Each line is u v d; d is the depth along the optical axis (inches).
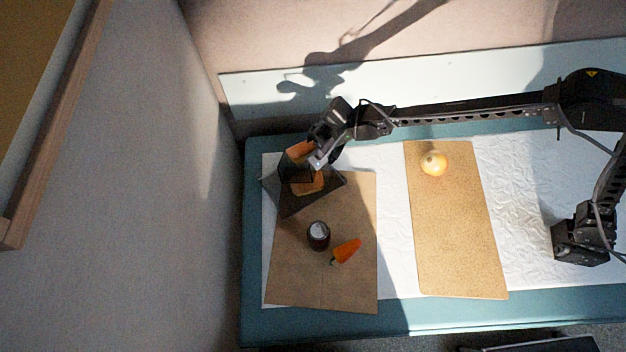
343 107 32.75
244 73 37.48
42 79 13.44
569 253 33.42
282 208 39.89
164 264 23.35
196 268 29.35
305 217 39.17
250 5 31.03
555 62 39.18
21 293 12.18
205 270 31.62
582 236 31.43
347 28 33.80
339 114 32.37
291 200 40.36
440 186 40.30
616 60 39.62
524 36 36.22
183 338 25.54
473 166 41.42
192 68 32.78
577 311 32.95
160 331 22.06
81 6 16.25
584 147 42.01
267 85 39.20
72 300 14.57
